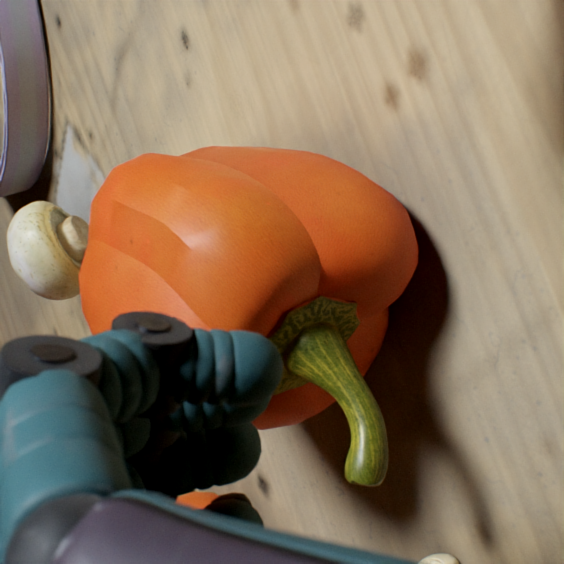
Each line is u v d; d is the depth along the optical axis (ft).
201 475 0.574
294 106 0.907
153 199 0.748
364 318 0.790
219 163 0.803
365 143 0.835
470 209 0.750
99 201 0.800
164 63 1.090
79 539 0.293
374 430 0.726
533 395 0.739
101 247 0.796
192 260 0.708
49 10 1.314
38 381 0.394
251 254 0.701
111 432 0.378
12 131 1.359
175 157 0.801
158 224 0.730
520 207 0.708
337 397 0.740
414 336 0.839
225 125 1.014
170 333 0.470
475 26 0.705
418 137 0.780
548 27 0.653
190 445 0.574
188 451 0.572
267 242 0.708
